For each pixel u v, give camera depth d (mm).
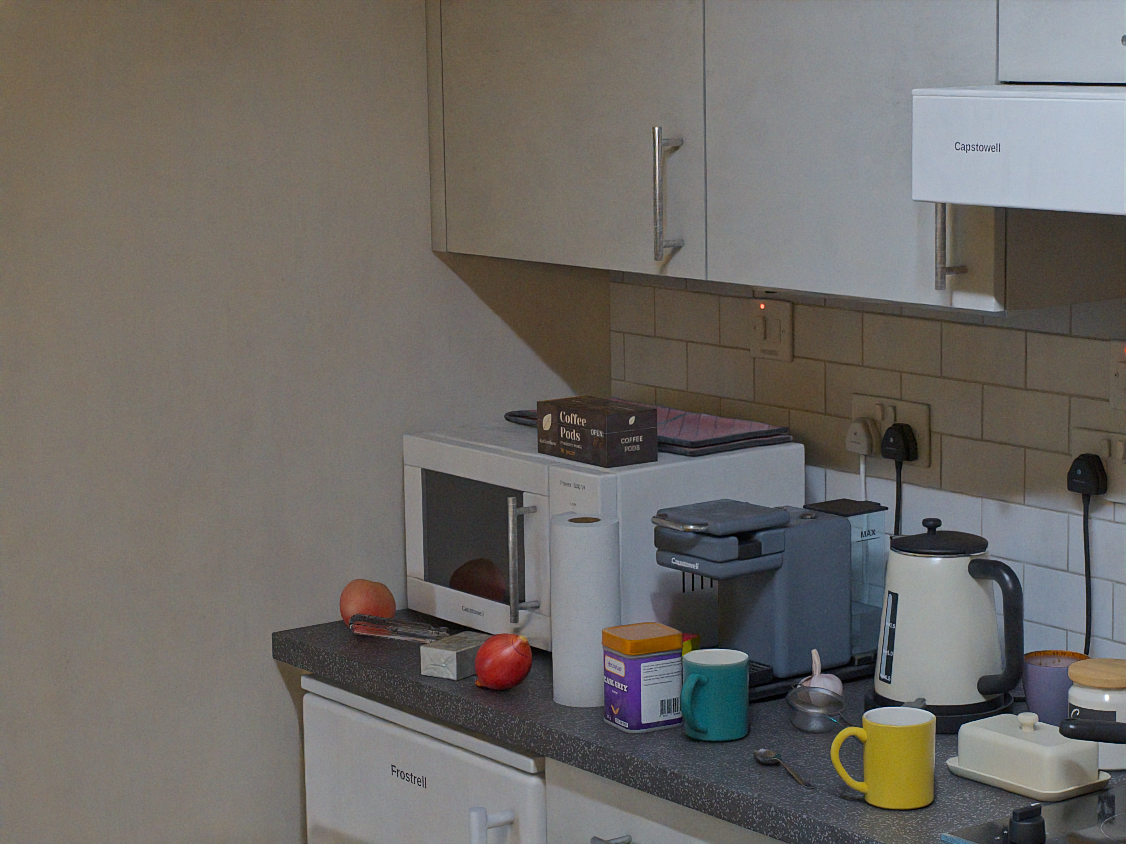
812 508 3456
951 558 3170
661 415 3799
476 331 3909
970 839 2758
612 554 3310
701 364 3889
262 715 3764
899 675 3199
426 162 3823
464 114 3738
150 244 3572
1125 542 3268
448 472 3700
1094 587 3318
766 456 3589
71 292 3511
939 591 3171
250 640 3738
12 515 3497
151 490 3616
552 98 3569
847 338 3631
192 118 3588
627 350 4027
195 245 3613
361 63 3738
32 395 3494
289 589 3767
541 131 3597
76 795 3602
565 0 3522
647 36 3393
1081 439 3295
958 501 3493
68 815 3598
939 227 2950
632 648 3184
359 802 3620
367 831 3612
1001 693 3166
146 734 3656
